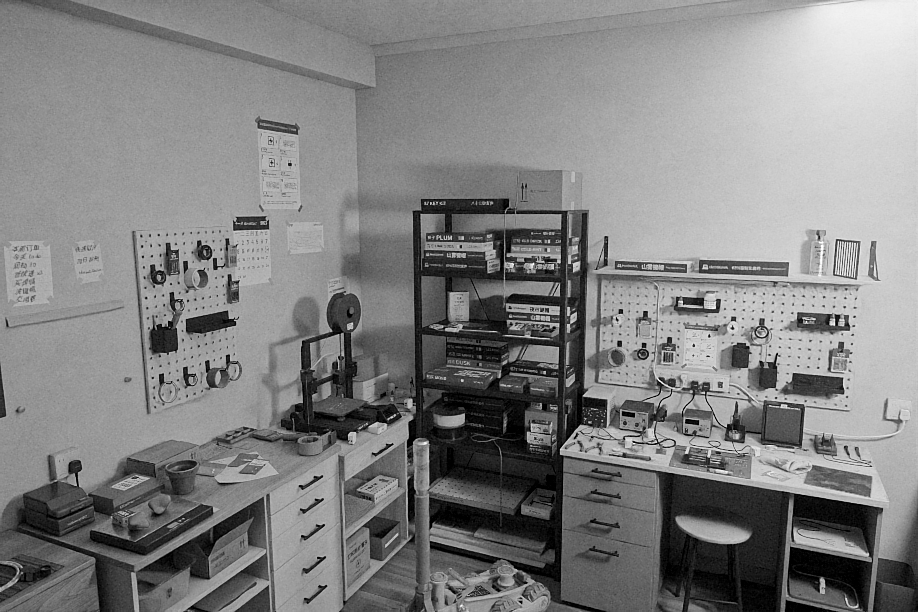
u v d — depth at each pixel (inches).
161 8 93.15
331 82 137.82
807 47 108.92
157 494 92.38
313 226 136.41
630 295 127.37
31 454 85.75
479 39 132.25
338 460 113.62
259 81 119.49
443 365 147.55
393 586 124.09
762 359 118.10
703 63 115.96
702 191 119.08
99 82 91.15
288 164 128.08
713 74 115.53
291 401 133.48
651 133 121.39
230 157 114.21
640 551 109.95
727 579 125.79
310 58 123.68
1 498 82.64
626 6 114.22
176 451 99.49
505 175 134.74
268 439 112.87
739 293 118.15
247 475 99.03
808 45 108.82
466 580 109.40
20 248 82.82
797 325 111.93
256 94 119.00
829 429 115.83
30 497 82.82
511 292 137.93
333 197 142.13
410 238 146.44
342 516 115.07
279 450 108.98
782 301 115.33
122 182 95.37
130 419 99.10
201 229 108.26
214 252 111.15
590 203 128.10
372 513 125.08
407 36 134.25
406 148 143.60
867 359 111.76
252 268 120.82
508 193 135.03
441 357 147.47
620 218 126.05
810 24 108.27
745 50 112.86
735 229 117.65
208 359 111.42
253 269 121.08
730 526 110.56
